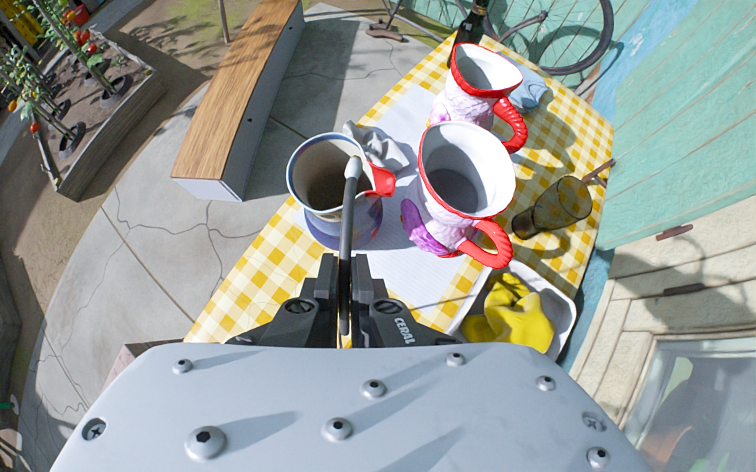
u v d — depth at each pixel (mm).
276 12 1315
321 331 86
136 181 1227
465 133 354
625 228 367
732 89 172
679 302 243
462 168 413
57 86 1160
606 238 408
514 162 567
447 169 432
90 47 852
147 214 1188
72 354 913
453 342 78
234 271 456
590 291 490
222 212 1233
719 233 210
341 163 371
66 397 823
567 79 1509
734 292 161
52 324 926
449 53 645
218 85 1132
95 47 882
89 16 1707
